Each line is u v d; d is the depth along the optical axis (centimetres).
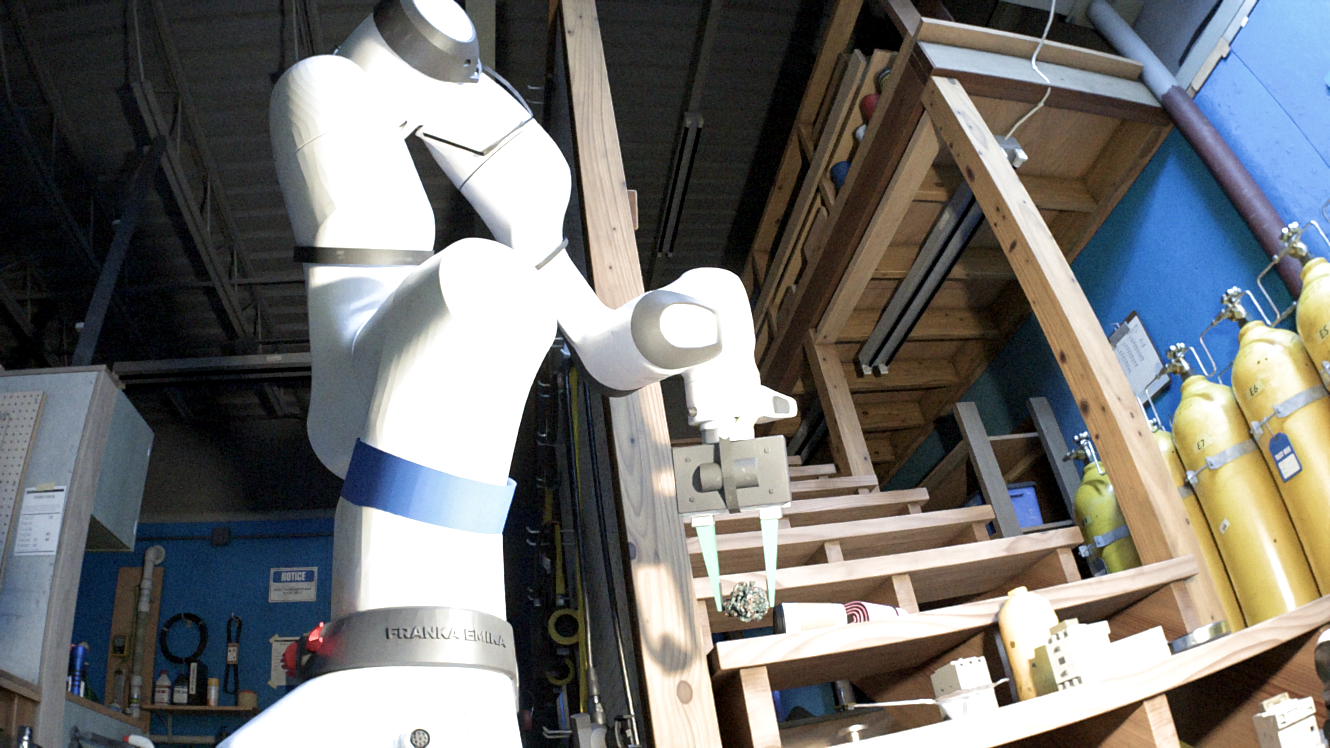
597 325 88.2
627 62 433.7
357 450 45.6
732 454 85.7
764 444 85.1
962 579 153.6
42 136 264.6
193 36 252.5
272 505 454.3
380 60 62.0
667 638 103.0
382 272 56.2
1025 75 204.8
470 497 44.6
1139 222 245.1
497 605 44.9
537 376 238.1
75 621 372.8
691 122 448.8
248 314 391.0
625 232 143.7
